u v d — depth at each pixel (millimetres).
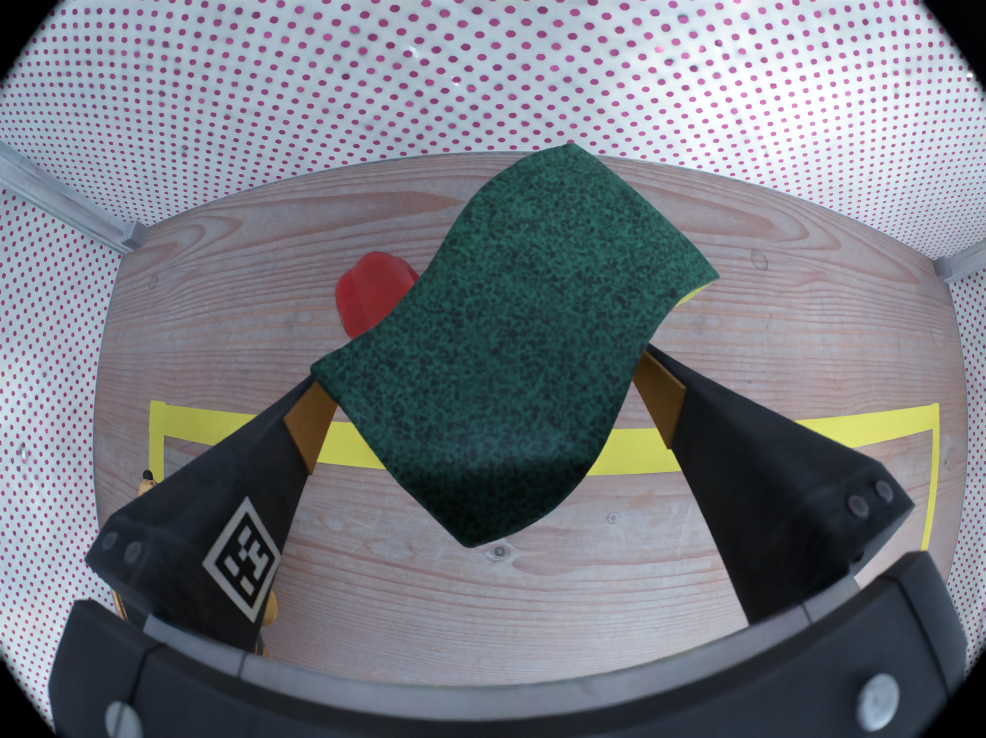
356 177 355
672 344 304
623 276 91
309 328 328
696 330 304
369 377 86
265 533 59
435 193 344
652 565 272
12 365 163
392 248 336
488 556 284
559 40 197
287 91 228
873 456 262
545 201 95
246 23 139
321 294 333
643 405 297
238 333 334
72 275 272
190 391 327
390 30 185
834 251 308
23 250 159
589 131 303
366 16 167
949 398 250
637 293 91
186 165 284
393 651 271
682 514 278
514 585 278
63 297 260
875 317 290
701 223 322
